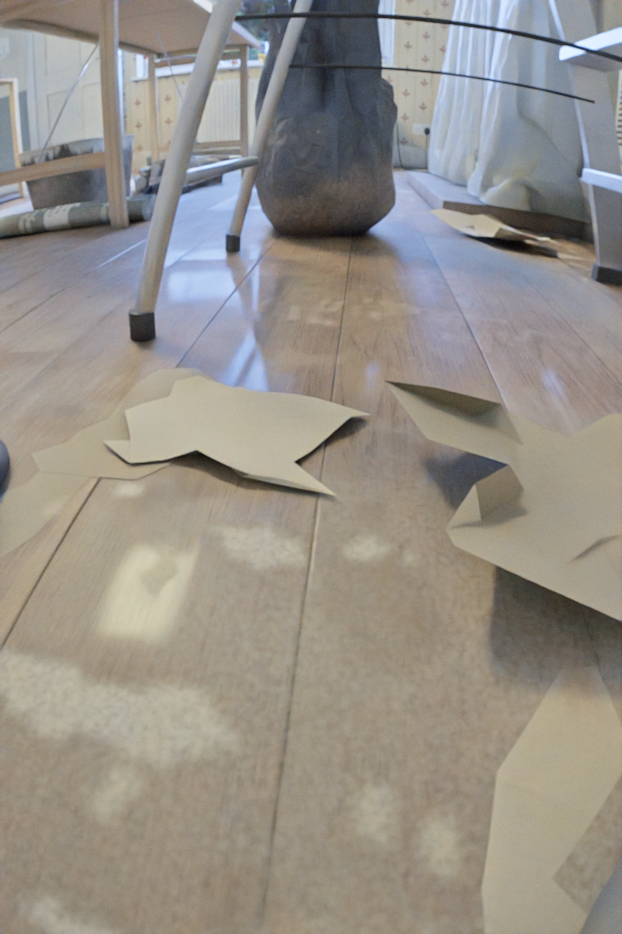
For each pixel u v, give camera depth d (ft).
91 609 0.744
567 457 1.080
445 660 0.690
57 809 0.482
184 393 1.273
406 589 0.794
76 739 0.566
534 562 0.705
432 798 0.525
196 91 1.156
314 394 1.307
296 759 0.571
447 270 2.413
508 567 0.652
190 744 0.579
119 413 1.221
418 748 0.582
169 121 10.878
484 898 0.414
